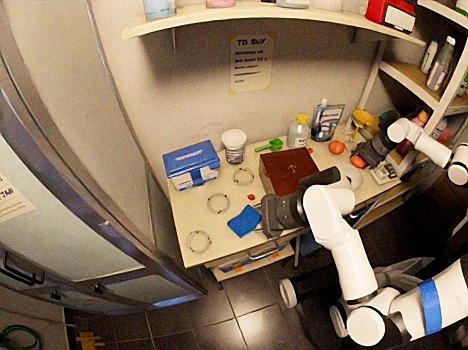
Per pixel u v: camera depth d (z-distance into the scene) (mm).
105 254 404
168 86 584
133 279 589
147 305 974
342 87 822
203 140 815
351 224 1171
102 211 300
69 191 226
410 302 218
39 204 221
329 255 1426
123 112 546
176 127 719
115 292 657
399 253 1387
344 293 334
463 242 256
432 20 554
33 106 145
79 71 274
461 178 393
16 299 588
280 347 1054
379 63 698
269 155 718
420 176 1239
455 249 280
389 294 290
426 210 1439
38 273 352
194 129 756
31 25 110
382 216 1603
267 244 718
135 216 469
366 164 797
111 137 424
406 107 1113
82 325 1023
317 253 1440
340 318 880
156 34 440
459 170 388
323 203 369
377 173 782
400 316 219
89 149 301
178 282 734
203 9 300
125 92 537
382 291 309
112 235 341
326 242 366
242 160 823
